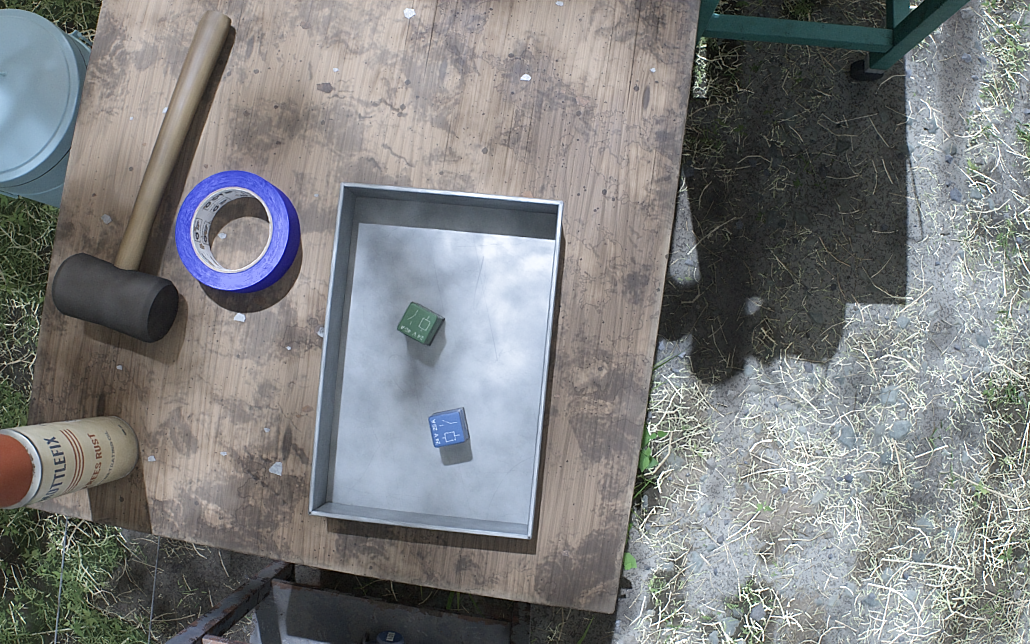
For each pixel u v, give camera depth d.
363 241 0.735
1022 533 1.564
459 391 0.730
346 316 0.732
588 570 0.726
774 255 1.588
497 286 0.733
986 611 1.559
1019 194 1.590
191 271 0.702
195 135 0.742
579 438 0.731
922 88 1.599
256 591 1.351
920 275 1.585
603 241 0.737
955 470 1.570
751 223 1.590
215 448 0.732
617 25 0.744
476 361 0.730
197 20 0.747
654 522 1.570
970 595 1.560
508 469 0.727
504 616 1.564
